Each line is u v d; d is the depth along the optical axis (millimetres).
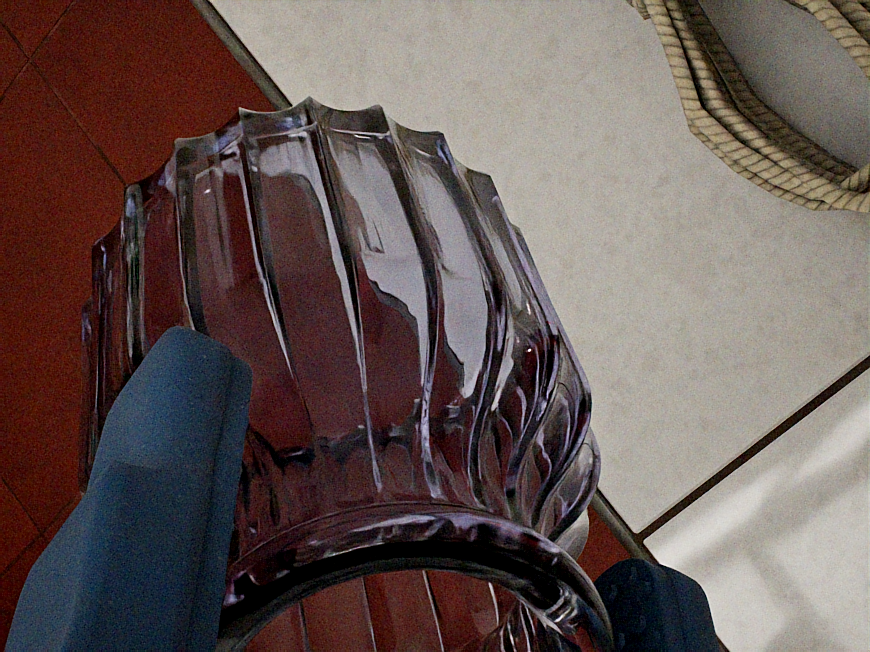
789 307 440
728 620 465
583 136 461
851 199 374
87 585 122
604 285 466
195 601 128
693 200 448
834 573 447
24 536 1886
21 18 1751
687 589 179
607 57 454
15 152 1789
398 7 484
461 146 482
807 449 444
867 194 373
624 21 449
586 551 1515
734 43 435
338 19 496
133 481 133
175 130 1672
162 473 136
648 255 458
